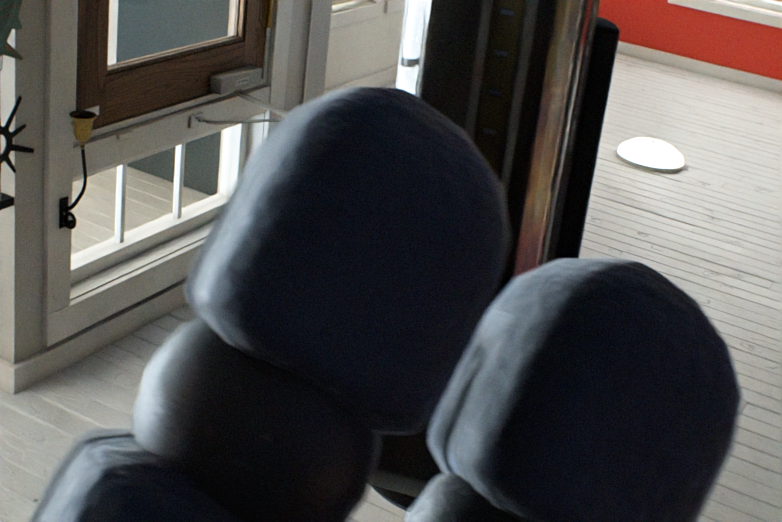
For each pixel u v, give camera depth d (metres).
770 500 3.264
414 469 0.227
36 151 3.105
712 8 7.648
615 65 7.706
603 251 4.762
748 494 3.277
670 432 0.072
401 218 0.066
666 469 0.072
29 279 3.212
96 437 0.070
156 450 0.066
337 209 0.065
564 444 0.070
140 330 3.678
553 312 0.073
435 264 0.066
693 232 5.096
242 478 0.064
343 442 0.066
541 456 0.070
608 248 4.800
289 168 0.065
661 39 7.881
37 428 3.126
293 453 0.064
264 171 0.068
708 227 5.170
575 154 0.242
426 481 0.227
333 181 0.065
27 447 3.041
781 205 5.567
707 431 0.073
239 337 0.065
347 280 0.065
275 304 0.064
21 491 2.875
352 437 0.067
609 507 0.071
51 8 2.992
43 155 3.132
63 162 3.180
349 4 6.123
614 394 0.071
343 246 0.065
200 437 0.064
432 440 0.079
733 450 3.484
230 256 0.066
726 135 6.539
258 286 0.064
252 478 0.064
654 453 0.072
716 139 6.441
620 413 0.071
